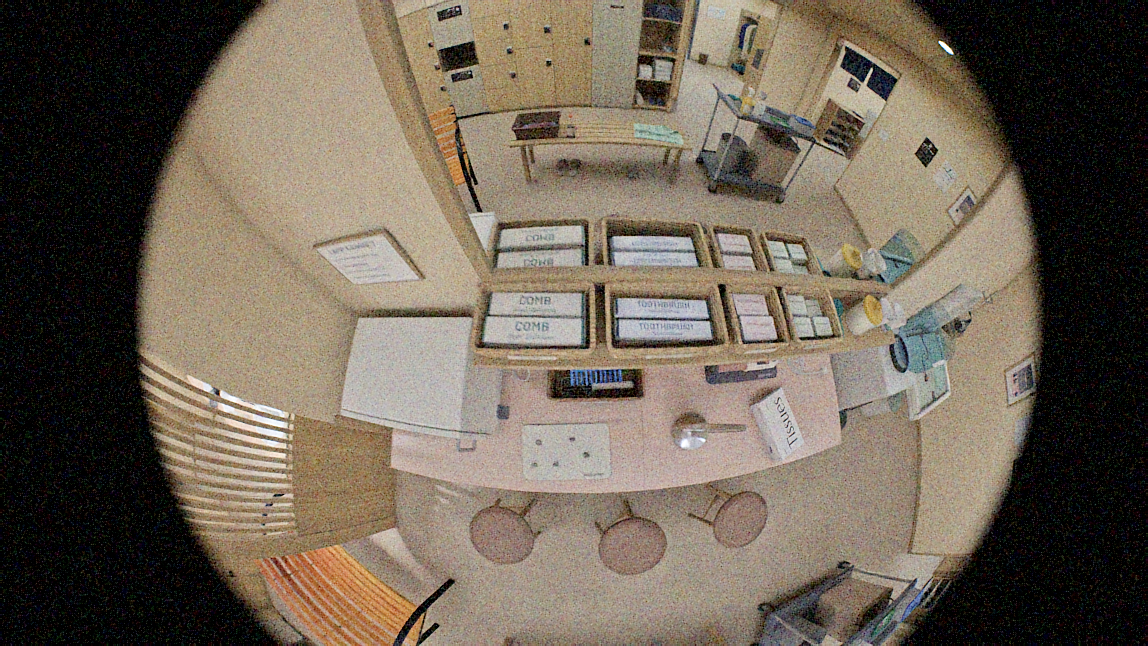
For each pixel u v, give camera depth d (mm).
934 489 792
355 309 670
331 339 575
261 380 309
